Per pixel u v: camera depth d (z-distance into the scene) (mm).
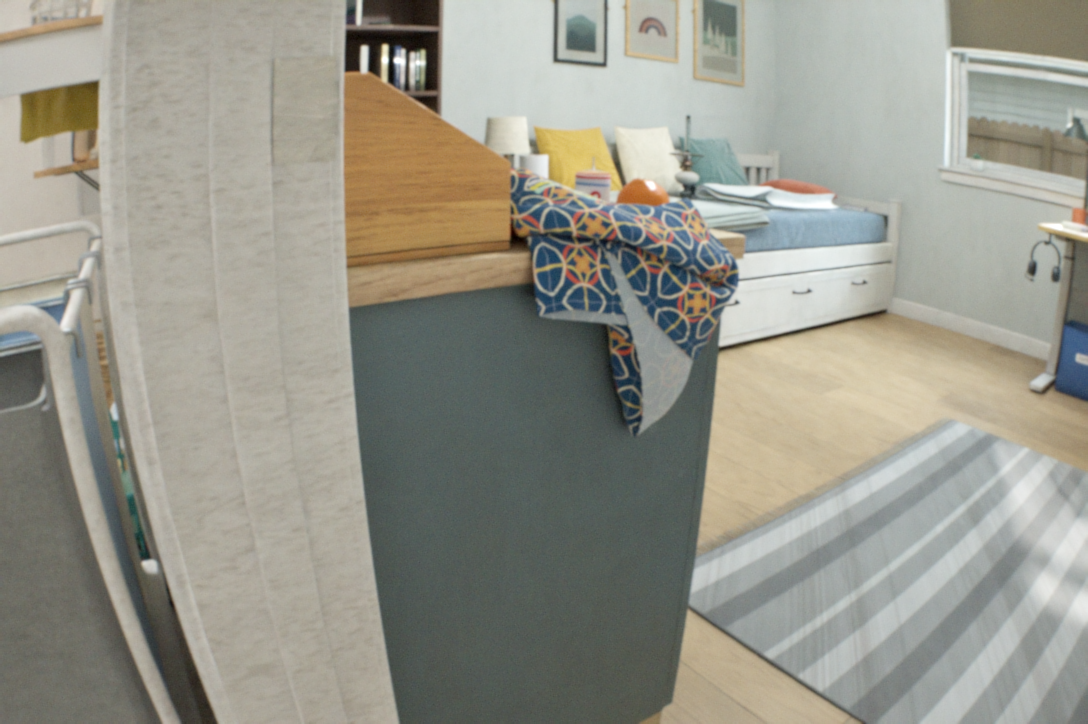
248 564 402
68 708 486
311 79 348
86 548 508
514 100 3303
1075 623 1139
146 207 317
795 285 3228
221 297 345
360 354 542
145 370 338
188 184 327
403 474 593
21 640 451
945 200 3450
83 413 705
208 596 390
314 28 341
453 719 705
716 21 3871
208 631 394
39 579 458
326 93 356
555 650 764
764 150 4395
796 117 4223
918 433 2197
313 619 426
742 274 3012
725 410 2416
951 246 3476
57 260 2288
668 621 871
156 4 285
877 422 2304
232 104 319
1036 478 1817
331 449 417
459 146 550
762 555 1546
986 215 3241
